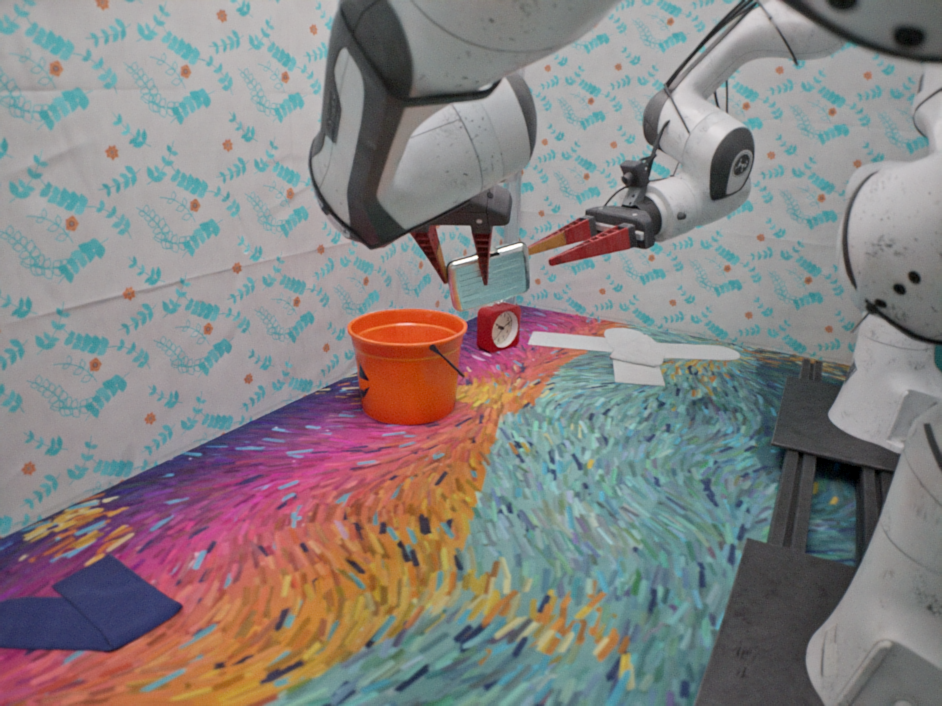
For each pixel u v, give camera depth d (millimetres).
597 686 476
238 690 461
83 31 596
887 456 742
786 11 721
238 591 577
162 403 793
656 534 678
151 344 763
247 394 924
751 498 743
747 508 722
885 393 764
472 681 483
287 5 832
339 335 1084
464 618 555
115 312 710
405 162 415
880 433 771
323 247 1006
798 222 1188
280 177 896
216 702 447
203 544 645
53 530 643
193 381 832
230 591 576
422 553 647
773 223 1217
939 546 323
